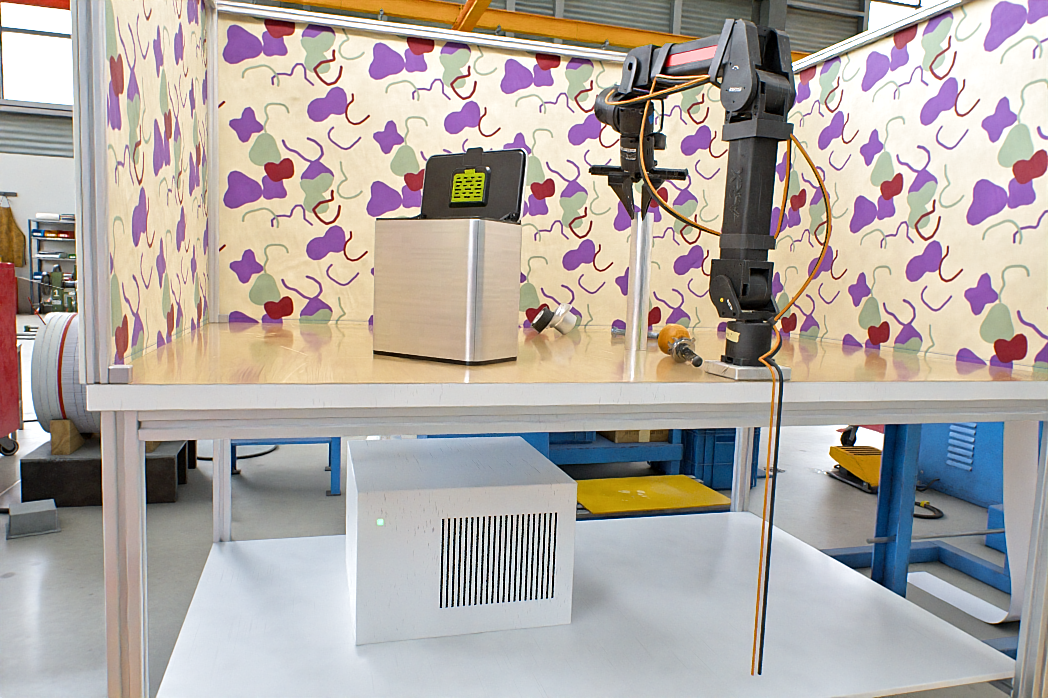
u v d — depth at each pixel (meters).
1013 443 1.853
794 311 1.834
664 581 1.511
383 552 1.200
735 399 0.952
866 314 1.595
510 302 1.068
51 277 7.638
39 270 11.198
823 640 1.284
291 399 0.800
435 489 1.213
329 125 1.642
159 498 2.577
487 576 1.254
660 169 1.240
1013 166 1.262
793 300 0.976
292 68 1.608
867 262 1.593
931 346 1.426
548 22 9.627
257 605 1.335
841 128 1.676
